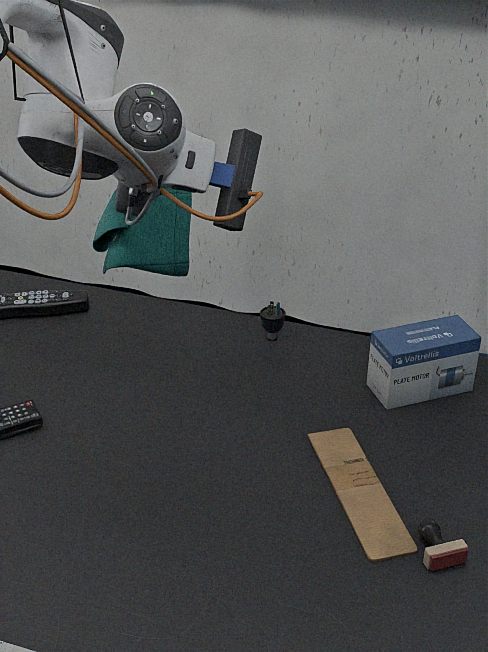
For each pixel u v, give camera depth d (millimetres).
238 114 1419
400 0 1260
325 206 1455
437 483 1234
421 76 1306
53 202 1625
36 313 1583
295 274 1547
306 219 1481
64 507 1191
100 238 1316
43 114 940
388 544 1133
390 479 1240
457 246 1421
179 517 1177
